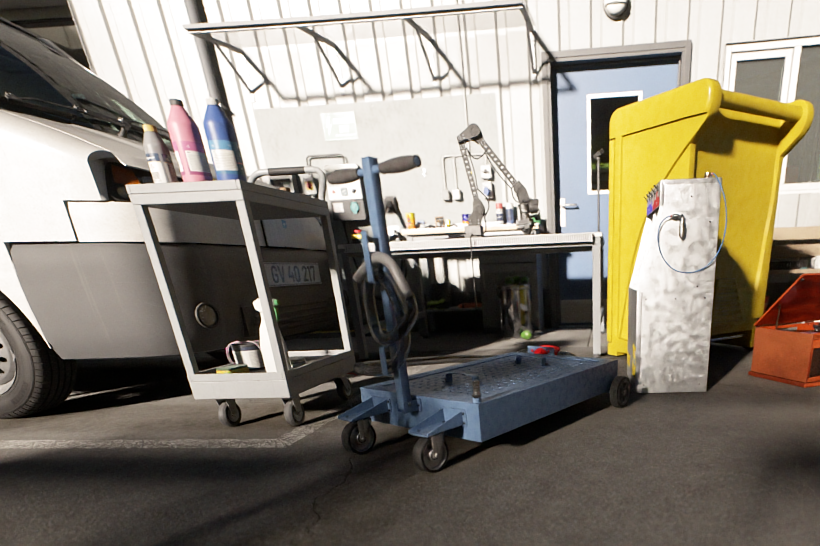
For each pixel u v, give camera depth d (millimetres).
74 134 1948
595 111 7356
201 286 2157
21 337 2095
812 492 1265
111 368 3602
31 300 2016
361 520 1212
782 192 4361
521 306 4175
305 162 4597
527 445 1679
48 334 2072
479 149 4430
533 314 4526
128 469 1608
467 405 1466
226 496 1376
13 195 1870
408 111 4369
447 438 1782
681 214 1986
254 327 2429
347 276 3211
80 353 2120
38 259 1958
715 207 1999
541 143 4386
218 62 4369
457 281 4878
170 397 2610
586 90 4282
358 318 3307
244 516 1255
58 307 2023
